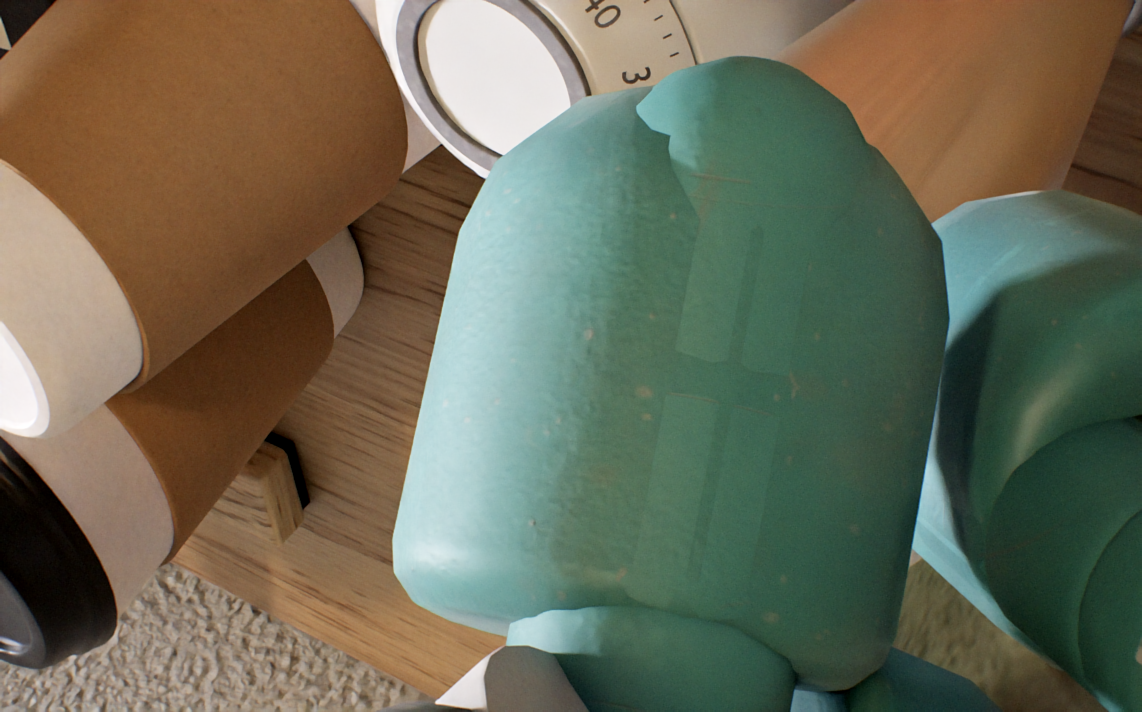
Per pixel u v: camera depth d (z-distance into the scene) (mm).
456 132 243
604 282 81
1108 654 83
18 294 265
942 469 98
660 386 80
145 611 566
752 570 79
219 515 479
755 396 80
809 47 174
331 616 516
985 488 94
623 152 83
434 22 234
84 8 288
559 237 83
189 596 569
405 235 388
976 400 96
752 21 223
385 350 419
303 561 505
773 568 79
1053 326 94
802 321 81
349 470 460
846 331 81
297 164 291
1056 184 179
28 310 266
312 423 456
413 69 240
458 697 73
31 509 329
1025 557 90
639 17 220
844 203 83
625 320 80
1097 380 92
